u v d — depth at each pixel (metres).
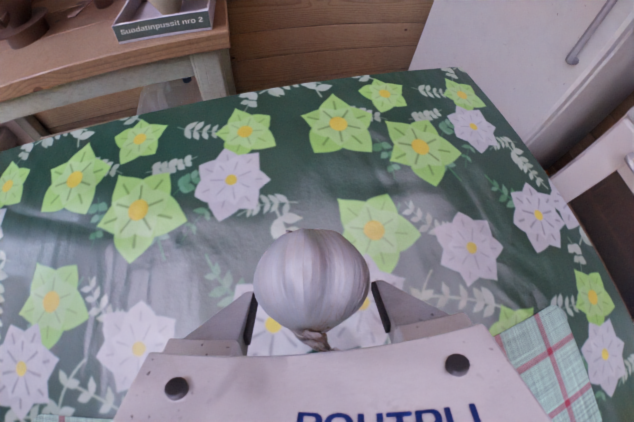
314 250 0.097
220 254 0.200
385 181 0.251
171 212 0.215
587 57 0.398
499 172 0.269
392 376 0.054
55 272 0.170
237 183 0.237
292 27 0.829
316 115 0.291
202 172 0.240
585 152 0.497
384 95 0.319
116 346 0.150
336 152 0.265
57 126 0.801
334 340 0.172
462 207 0.241
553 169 1.015
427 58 0.901
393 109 0.307
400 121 0.297
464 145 0.286
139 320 0.164
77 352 0.141
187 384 0.052
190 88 0.690
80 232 0.193
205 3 0.378
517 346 0.168
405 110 0.308
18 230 0.182
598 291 0.194
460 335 0.062
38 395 0.116
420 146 0.279
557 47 0.455
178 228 0.208
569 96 0.467
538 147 0.679
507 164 0.276
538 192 0.258
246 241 0.209
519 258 0.214
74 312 0.157
